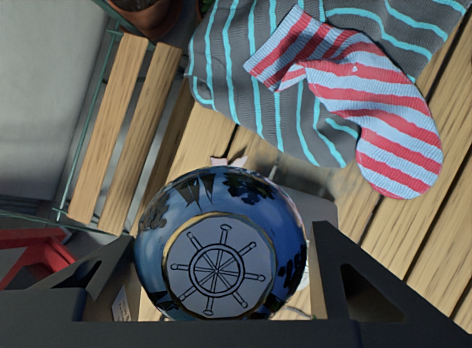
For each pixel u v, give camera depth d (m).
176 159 0.438
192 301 0.103
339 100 0.364
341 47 0.358
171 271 0.103
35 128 1.001
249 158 0.419
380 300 0.104
